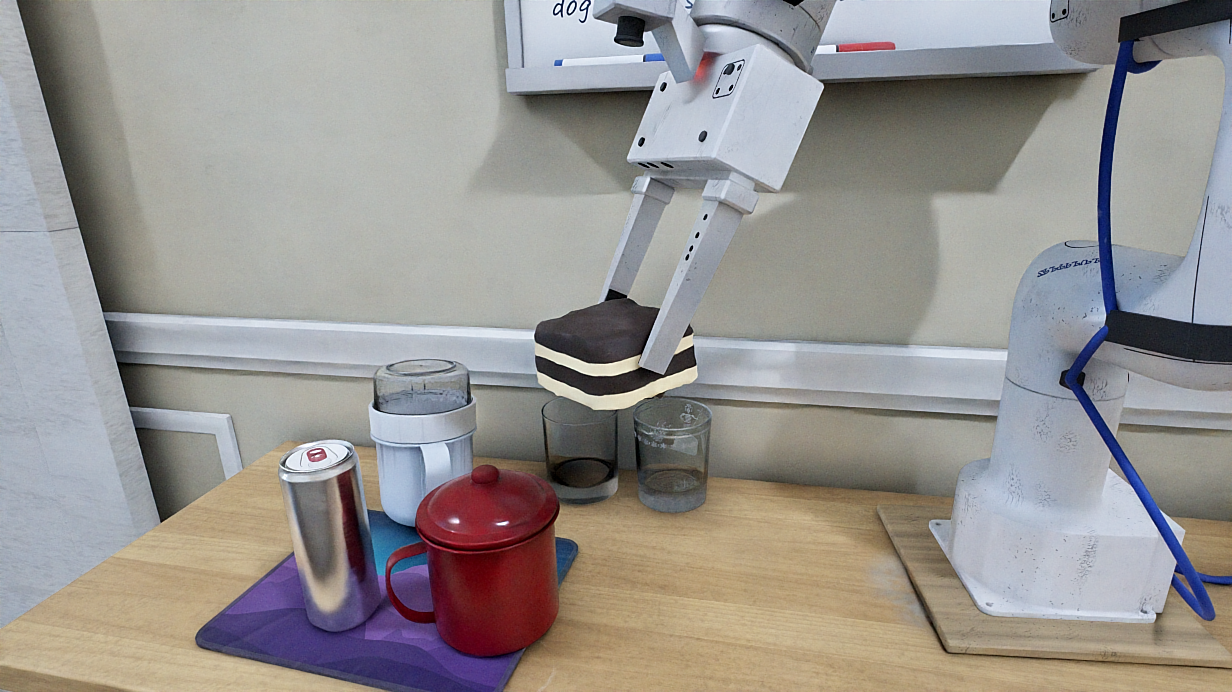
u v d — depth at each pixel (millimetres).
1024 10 573
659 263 724
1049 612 524
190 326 871
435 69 711
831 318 702
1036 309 499
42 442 920
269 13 732
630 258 451
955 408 696
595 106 687
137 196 846
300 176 786
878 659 501
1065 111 598
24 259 824
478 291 782
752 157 352
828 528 664
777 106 350
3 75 749
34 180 786
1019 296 519
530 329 783
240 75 763
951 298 669
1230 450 657
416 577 602
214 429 934
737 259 704
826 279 690
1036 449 518
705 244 360
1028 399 515
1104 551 504
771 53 341
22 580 1036
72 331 844
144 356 916
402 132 742
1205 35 372
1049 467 515
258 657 515
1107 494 553
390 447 641
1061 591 519
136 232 863
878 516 681
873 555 621
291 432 911
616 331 384
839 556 621
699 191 691
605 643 524
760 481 754
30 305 846
